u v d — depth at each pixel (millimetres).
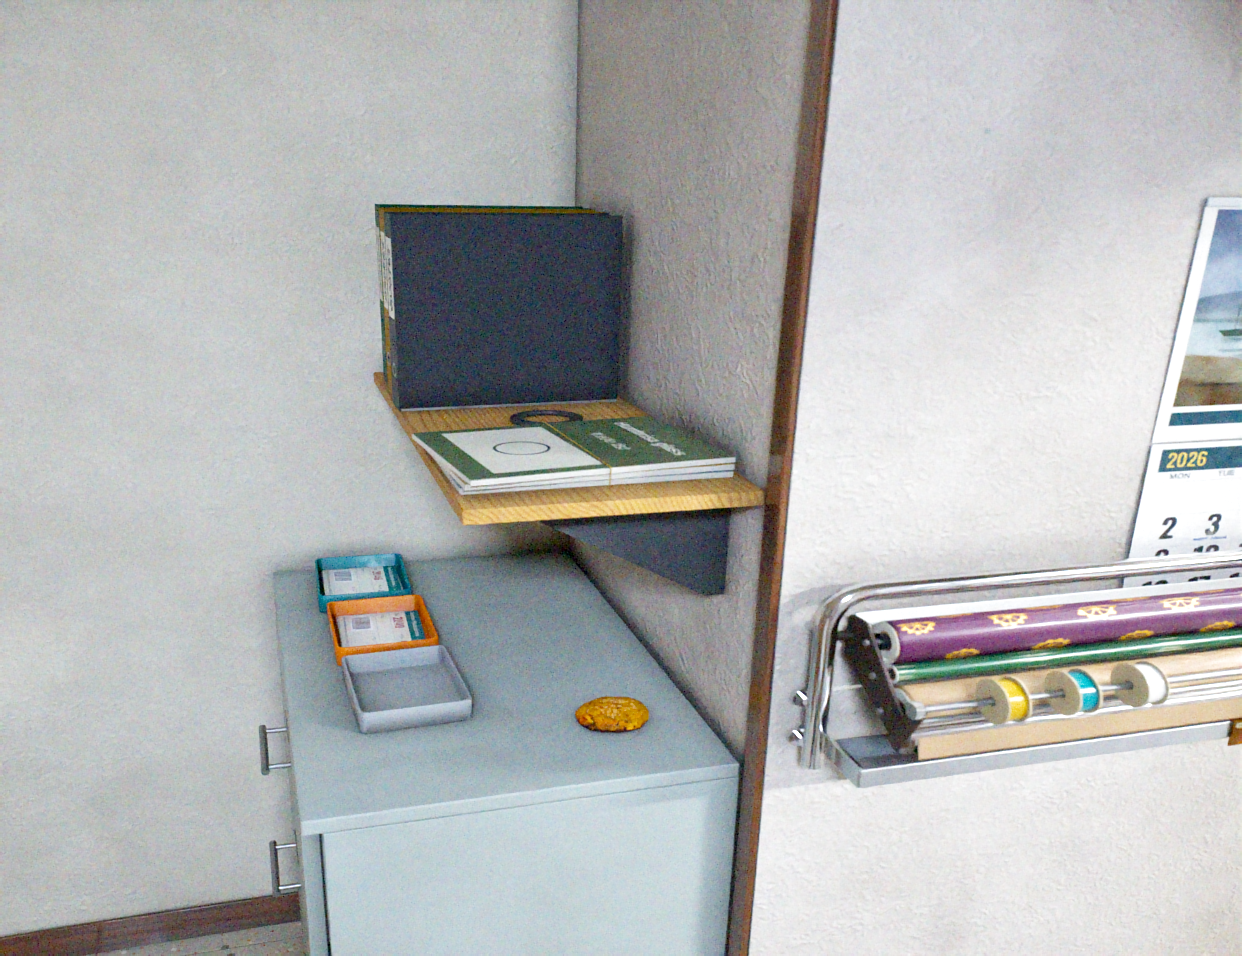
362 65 1640
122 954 2049
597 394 1610
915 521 1218
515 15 1671
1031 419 1210
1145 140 1124
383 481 1877
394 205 1651
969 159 1080
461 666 1550
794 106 1086
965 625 1178
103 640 1848
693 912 1389
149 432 1747
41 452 1716
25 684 1840
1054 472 1244
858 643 1190
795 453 1147
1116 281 1175
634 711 1408
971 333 1151
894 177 1066
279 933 2109
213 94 1602
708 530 1313
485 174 1742
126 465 1756
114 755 1926
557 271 1527
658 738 1375
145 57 1563
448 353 1523
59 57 1536
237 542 1848
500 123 1721
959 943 1479
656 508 1184
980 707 1104
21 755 1882
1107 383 1219
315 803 1229
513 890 1302
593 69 1651
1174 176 1148
